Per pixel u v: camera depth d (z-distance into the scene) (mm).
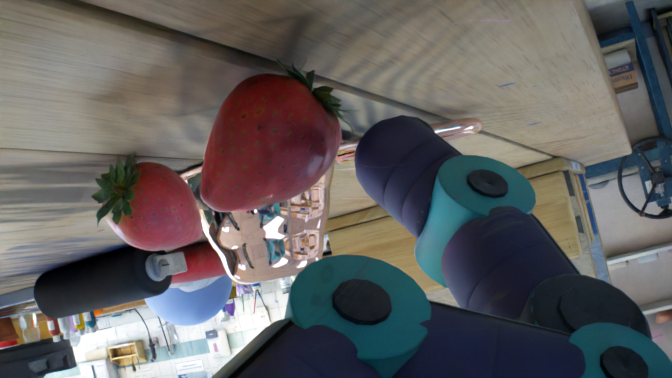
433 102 218
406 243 598
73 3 95
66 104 132
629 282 4307
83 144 166
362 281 79
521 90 232
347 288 78
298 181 134
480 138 329
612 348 78
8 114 129
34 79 115
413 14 130
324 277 80
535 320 92
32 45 100
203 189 136
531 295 96
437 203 114
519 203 112
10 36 95
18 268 421
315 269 80
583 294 96
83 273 450
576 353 77
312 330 73
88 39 104
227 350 5294
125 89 133
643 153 3620
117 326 5725
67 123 145
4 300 621
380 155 123
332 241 622
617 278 4336
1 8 86
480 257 105
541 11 146
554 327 91
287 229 230
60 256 409
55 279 465
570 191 572
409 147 121
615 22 4139
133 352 5648
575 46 185
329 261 82
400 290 80
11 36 95
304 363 70
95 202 251
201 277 535
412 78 180
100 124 152
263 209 227
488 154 409
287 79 132
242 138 129
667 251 4222
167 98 146
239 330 5304
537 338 78
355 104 195
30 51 102
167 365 5543
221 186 134
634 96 4301
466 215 110
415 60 163
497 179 115
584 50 195
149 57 119
